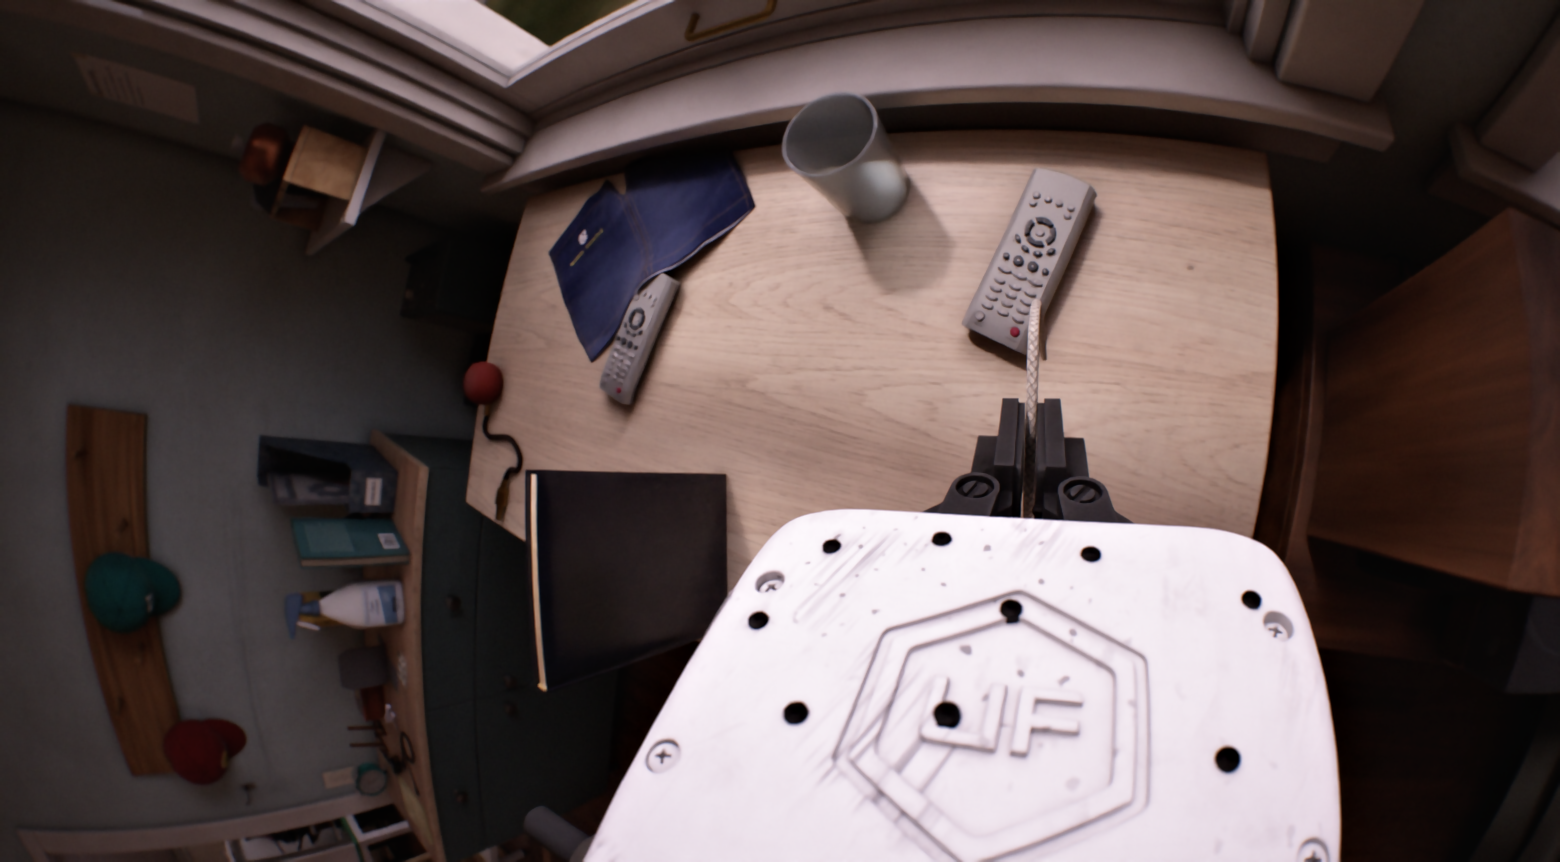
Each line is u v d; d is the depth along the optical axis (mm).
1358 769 487
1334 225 338
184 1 178
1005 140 384
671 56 500
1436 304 147
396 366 1106
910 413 409
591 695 1321
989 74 333
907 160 429
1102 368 336
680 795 53
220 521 717
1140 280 324
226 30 253
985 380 380
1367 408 236
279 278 793
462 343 1266
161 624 548
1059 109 367
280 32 313
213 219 614
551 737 1194
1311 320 326
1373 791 440
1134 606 60
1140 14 268
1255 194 273
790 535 95
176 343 592
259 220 715
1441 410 144
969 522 86
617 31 459
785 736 57
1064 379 350
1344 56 151
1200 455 293
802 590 81
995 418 374
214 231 624
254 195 561
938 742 52
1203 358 296
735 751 57
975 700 56
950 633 66
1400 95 148
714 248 531
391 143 633
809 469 449
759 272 498
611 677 1387
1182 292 306
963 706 56
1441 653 178
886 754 52
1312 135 240
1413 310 174
